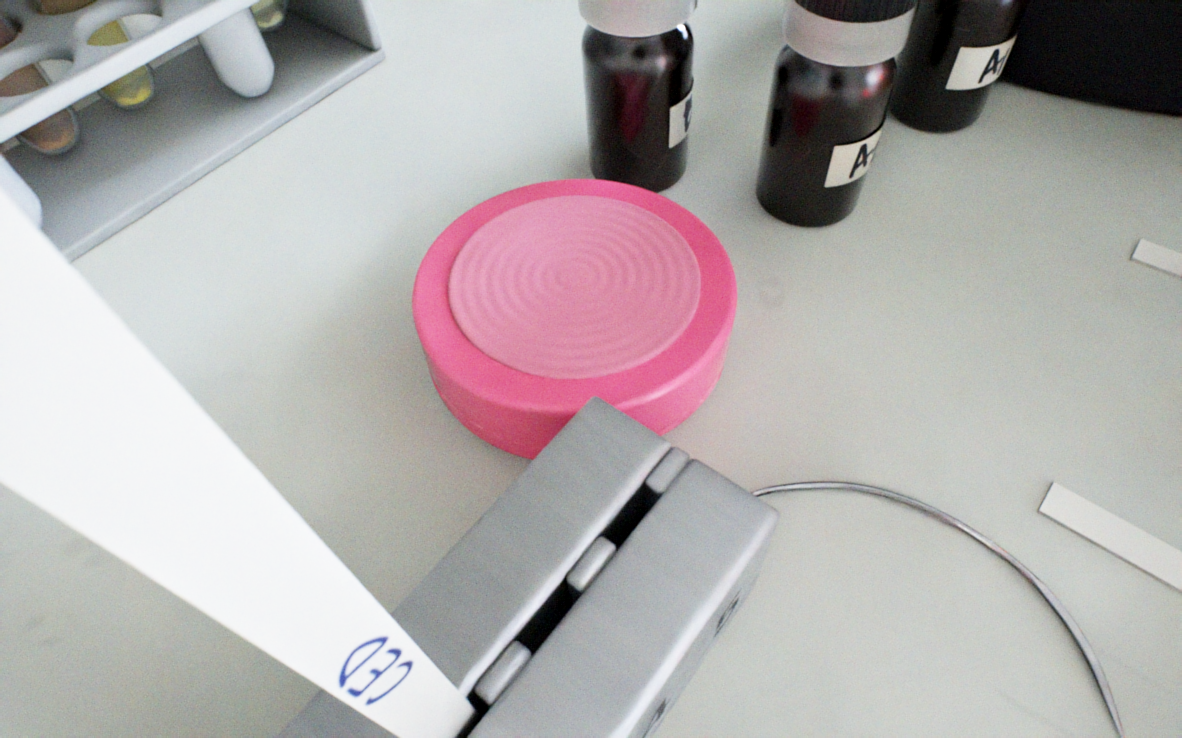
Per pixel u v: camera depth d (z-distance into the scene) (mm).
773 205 178
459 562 103
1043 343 157
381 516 141
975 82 183
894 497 137
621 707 92
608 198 157
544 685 94
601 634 97
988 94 191
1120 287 165
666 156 179
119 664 127
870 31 138
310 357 163
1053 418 147
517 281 143
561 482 110
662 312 138
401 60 226
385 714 71
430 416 153
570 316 137
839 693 120
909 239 176
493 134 204
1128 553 130
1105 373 152
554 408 126
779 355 158
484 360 132
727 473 143
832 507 138
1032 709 117
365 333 166
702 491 108
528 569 102
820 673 122
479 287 142
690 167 193
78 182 194
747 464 144
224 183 197
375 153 202
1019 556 131
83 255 184
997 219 178
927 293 166
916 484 140
